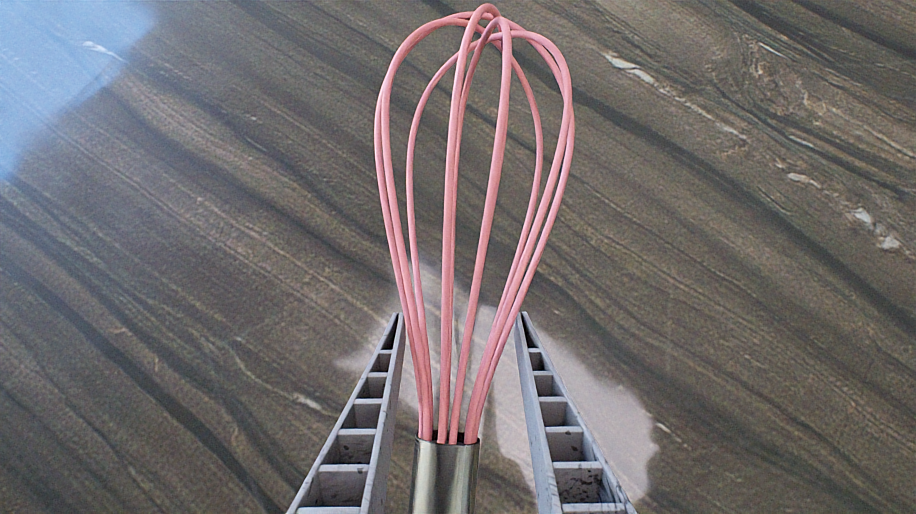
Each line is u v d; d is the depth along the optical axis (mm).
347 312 354
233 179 381
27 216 373
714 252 366
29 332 350
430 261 364
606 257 365
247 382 341
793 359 346
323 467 127
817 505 321
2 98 399
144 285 359
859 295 358
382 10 422
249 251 366
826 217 374
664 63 409
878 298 358
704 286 360
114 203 375
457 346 348
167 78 404
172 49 412
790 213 375
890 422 335
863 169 384
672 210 375
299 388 340
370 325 352
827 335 350
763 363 345
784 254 366
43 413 335
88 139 390
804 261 365
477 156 387
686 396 339
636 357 346
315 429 333
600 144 390
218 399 338
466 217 373
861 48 414
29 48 412
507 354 346
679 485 324
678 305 356
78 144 388
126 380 341
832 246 368
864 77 406
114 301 356
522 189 379
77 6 423
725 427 334
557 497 119
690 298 357
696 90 403
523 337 179
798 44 414
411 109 397
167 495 322
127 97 400
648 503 321
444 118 395
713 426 334
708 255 366
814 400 339
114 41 414
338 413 336
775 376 343
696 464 328
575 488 130
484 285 359
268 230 370
